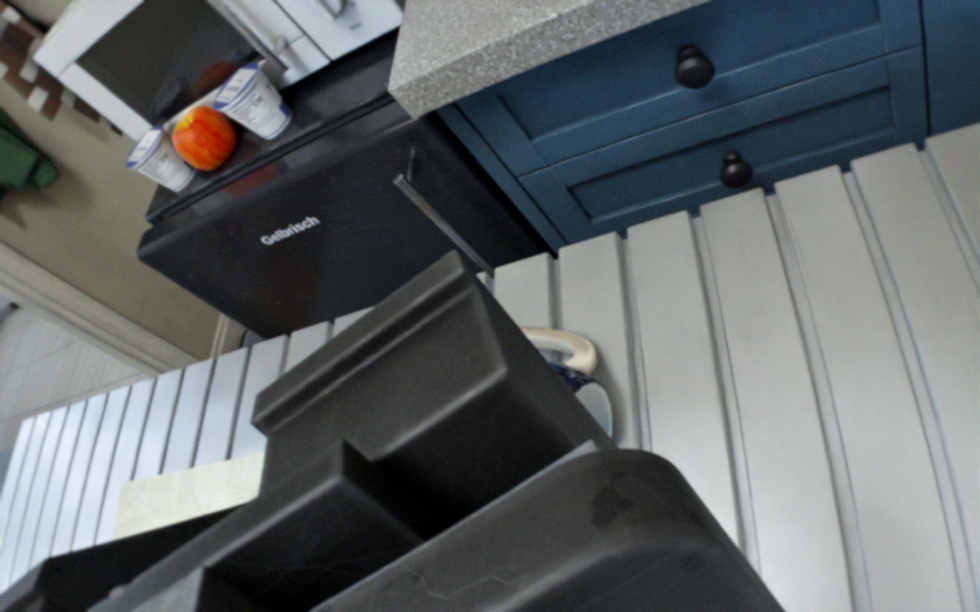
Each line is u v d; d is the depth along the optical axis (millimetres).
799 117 621
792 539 333
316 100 753
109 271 1668
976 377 322
